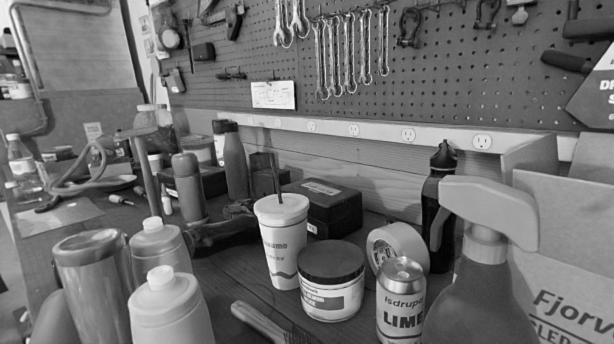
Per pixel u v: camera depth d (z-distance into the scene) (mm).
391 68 721
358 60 776
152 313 281
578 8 498
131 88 1815
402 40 654
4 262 2499
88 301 345
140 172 1392
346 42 760
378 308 418
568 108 481
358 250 517
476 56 594
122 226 853
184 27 1273
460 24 598
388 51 715
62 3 1535
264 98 1047
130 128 1834
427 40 648
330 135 910
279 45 958
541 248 334
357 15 746
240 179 966
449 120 660
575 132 522
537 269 346
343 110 851
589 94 460
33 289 596
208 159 1252
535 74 538
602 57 441
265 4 953
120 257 364
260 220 523
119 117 1783
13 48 3558
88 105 1667
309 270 468
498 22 555
